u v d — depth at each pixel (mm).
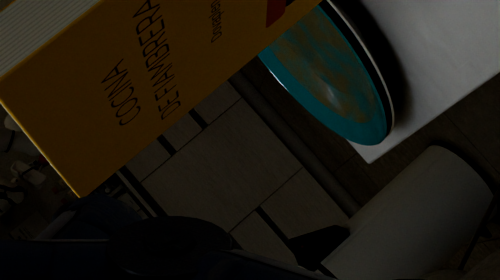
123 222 138
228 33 395
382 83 561
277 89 4208
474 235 2722
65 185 4774
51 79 298
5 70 273
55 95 311
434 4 478
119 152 413
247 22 402
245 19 397
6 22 279
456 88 528
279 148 4425
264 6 402
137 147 428
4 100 285
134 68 345
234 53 424
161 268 99
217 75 431
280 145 4429
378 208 2894
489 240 3286
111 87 343
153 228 108
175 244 103
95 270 101
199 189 4337
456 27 476
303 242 2820
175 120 439
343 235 2854
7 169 4854
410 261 2808
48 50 280
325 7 549
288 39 678
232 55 424
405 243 2807
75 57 299
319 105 698
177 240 105
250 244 4307
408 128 638
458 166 2893
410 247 2808
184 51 371
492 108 2519
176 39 354
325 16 538
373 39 578
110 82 339
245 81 4527
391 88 612
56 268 101
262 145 4419
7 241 106
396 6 518
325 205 4388
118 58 326
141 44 332
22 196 4025
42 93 302
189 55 380
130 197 4355
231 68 439
